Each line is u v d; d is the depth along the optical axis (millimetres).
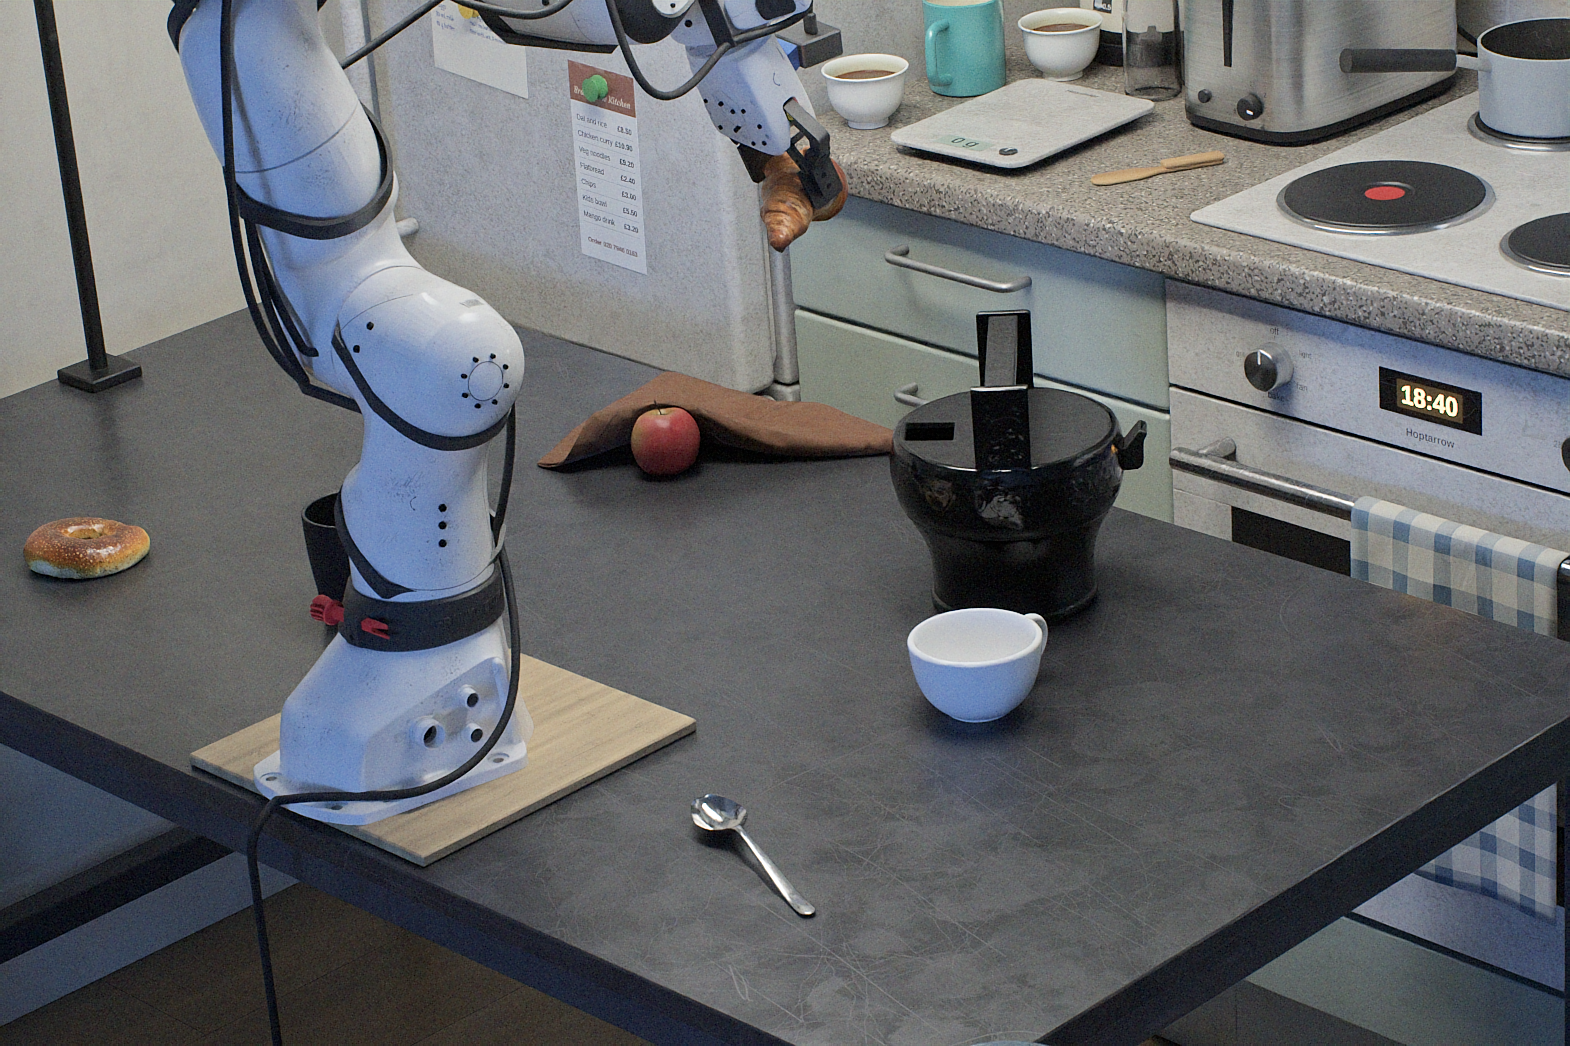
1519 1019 3676
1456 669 3185
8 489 3755
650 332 4172
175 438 3843
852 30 4086
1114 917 2862
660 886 2953
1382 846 2958
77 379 3979
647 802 3078
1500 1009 3689
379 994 4337
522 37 3277
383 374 2969
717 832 3001
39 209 4144
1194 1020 4092
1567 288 3429
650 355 4185
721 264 4055
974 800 3041
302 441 3812
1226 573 3384
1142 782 3048
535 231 4256
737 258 4048
